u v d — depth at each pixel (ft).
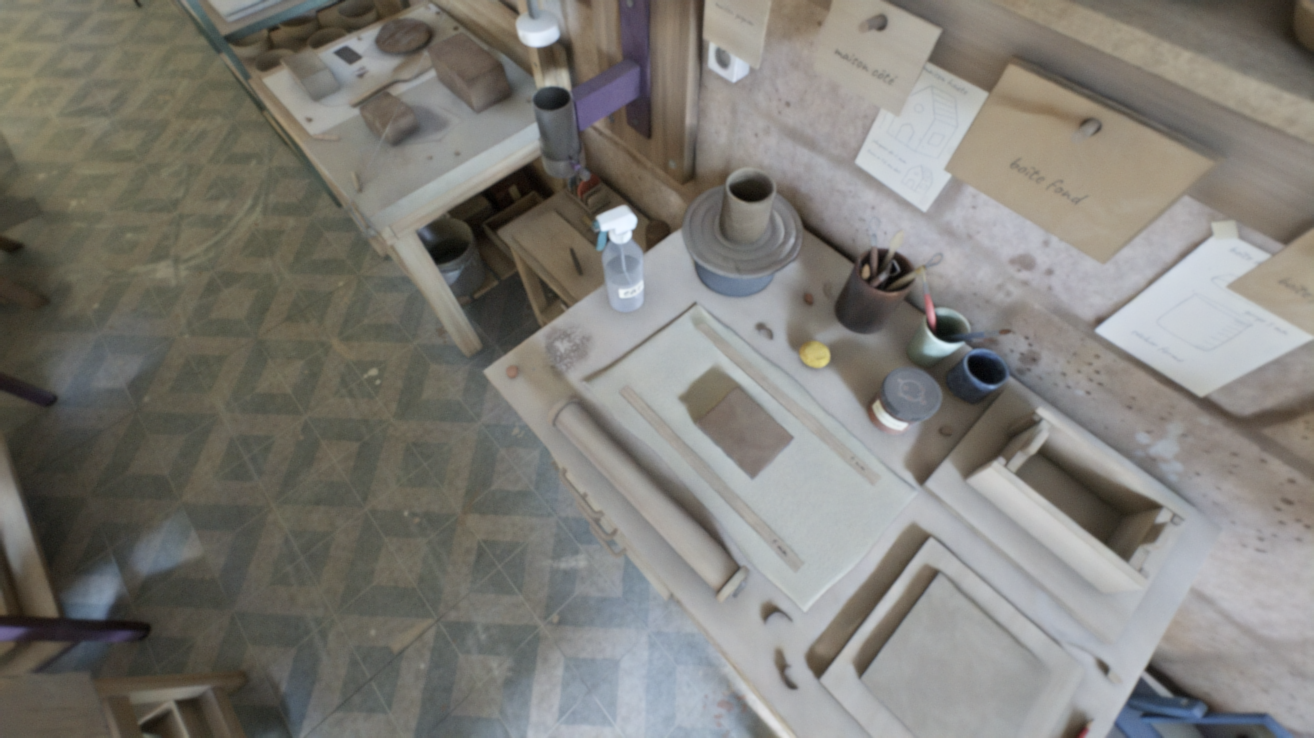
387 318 6.779
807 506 2.738
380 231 4.428
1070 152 1.457
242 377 6.402
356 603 5.195
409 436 6.013
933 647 2.374
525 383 3.102
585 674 4.882
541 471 5.798
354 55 5.302
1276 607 2.799
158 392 6.322
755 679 2.382
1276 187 1.276
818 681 2.368
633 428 2.954
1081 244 1.577
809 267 3.476
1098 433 2.973
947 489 2.715
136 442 6.025
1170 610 2.490
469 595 5.215
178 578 5.327
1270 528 2.569
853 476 2.810
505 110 4.871
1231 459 2.508
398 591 5.241
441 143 4.671
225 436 6.044
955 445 2.872
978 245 2.820
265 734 4.699
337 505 5.653
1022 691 2.291
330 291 6.994
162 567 5.379
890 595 2.502
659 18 3.361
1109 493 2.616
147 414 6.188
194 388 6.341
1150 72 1.295
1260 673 3.141
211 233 7.505
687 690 4.812
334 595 5.232
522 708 4.764
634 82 3.796
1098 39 1.328
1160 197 1.367
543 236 5.121
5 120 8.742
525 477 5.769
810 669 2.397
